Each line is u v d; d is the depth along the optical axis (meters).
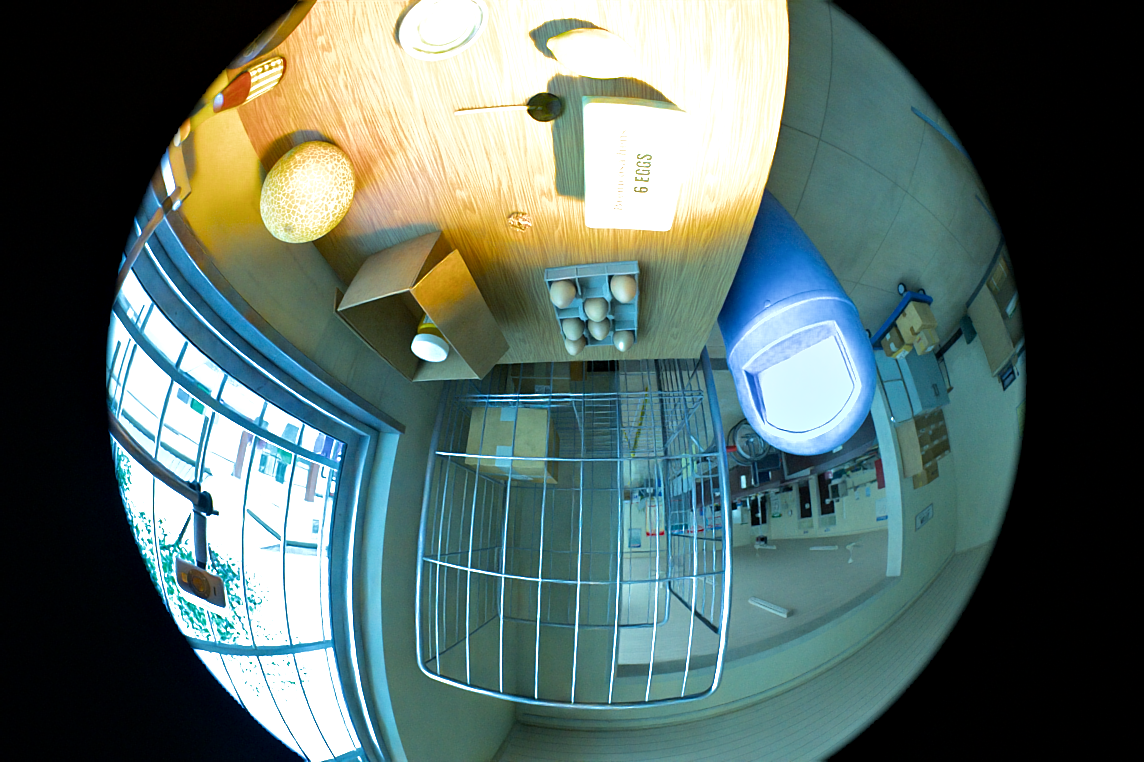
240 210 0.172
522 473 0.849
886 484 1.406
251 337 0.269
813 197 0.809
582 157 0.281
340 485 0.540
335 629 0.352
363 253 0.395
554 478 0.941
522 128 0.246
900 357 1.179
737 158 0.246
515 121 0.237
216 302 0.181
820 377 0.512
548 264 0.442
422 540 0.617
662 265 0.429
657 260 0.421
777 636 1.113
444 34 0.116
